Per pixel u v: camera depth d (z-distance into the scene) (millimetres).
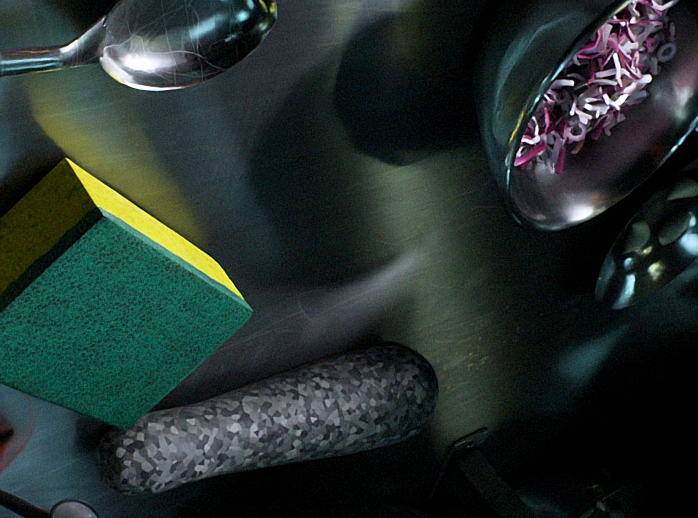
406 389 548
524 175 500
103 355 398
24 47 332
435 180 515
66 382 396
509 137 423
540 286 661
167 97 379
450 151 507
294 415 513
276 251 477
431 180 513
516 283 639
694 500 984
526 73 420
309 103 426
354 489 694
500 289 631
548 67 407
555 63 406
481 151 522
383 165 482
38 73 341
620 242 678
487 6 452
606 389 856
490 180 545
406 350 563
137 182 398
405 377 550
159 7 351
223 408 502
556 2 421
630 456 1020
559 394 802
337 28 407
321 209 476
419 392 552
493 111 436
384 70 440
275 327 516
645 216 674
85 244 354
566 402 822
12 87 339
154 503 556
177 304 402
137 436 474
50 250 354
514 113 425
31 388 388
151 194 407
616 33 457
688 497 982
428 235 544
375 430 540
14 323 360
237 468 506
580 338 754
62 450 479
